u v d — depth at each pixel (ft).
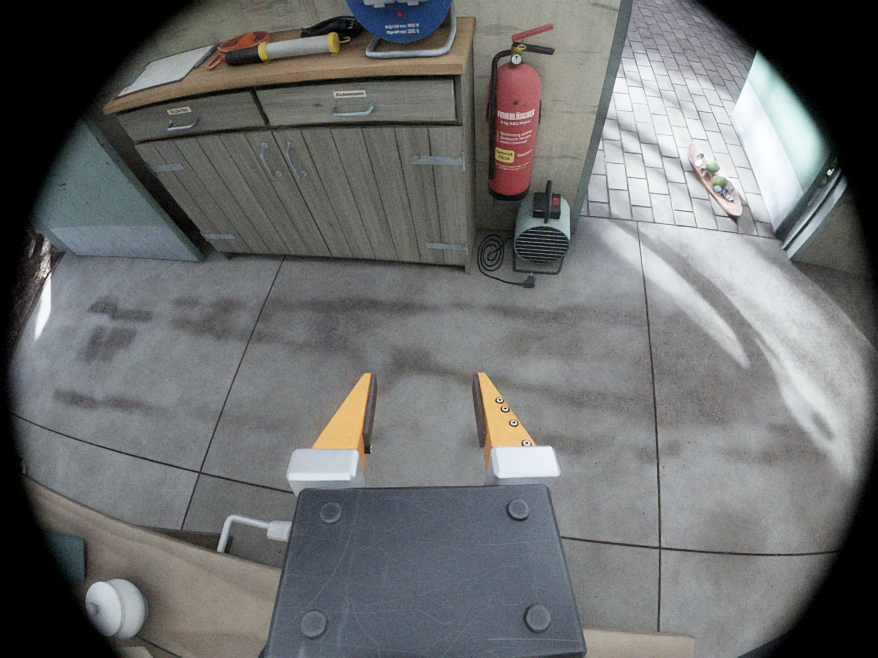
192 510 4.135
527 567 0.308
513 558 0.313
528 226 4.525
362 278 5.362
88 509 1.795
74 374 5.117
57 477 4.414
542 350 4.651
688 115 6.513
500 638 0.267
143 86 3.240
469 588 0.295
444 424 4.350
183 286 5.624
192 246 5.522
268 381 4.777
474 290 5.116
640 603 3.405
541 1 2.907
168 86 3.140
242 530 4.006
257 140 3.638
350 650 0.257
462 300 5.063
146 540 1.706
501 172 4.069
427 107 3.131
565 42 3.192
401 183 3.930
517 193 4.302
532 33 2.922
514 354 4.658
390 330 4.953
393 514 0.340
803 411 4.022
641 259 5.144
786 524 3.532
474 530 0.331
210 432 4.540
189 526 4.057
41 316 5.749
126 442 4.568
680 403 4.220
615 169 5.937
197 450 4.451
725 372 4.326
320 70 2.883
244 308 5.318
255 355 4.961
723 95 6.809
